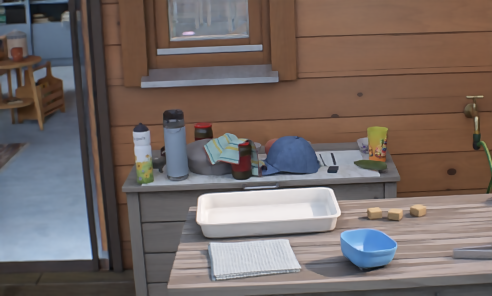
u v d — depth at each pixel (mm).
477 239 1881
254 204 2112
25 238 4356
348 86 3833
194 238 1931
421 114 3883
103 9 3692
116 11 3698
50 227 4511
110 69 3753
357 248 1800
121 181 3869
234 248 1845
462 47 3824
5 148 6082
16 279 3845
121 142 3829
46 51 9411
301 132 3867
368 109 3862
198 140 3486
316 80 3819
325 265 1768
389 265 1759
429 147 3918
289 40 3752
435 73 3846
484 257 1773
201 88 3796
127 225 3917
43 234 4411
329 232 1950
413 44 3808
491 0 3784
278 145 3359
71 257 4104
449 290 1757
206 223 1904
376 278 1700
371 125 3879
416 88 3853
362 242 1810
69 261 4029
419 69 3835
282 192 2117
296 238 1919
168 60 3784
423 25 3791
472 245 1849
